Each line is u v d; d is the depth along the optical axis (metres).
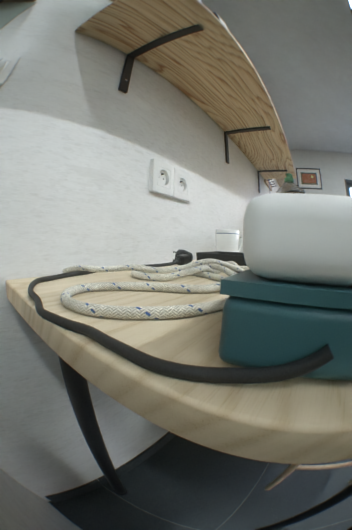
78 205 0.344
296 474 0.283
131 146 0.426
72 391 0.255
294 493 0.169
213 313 0.169
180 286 0.234
